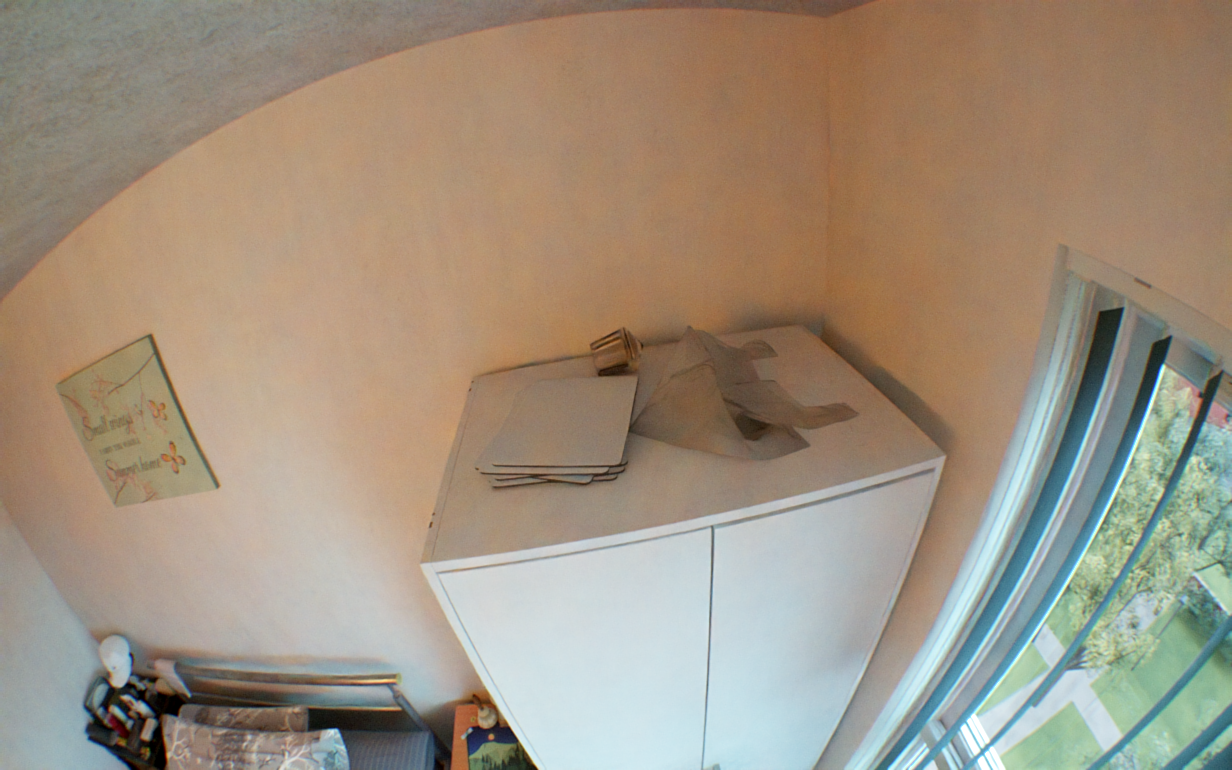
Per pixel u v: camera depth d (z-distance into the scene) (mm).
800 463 622
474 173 805
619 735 823
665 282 968
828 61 770
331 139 714
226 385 896
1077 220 352
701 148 843
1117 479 390
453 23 596
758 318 1037
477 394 899
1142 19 166
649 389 839
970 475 624
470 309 932
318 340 899
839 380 797
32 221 342
